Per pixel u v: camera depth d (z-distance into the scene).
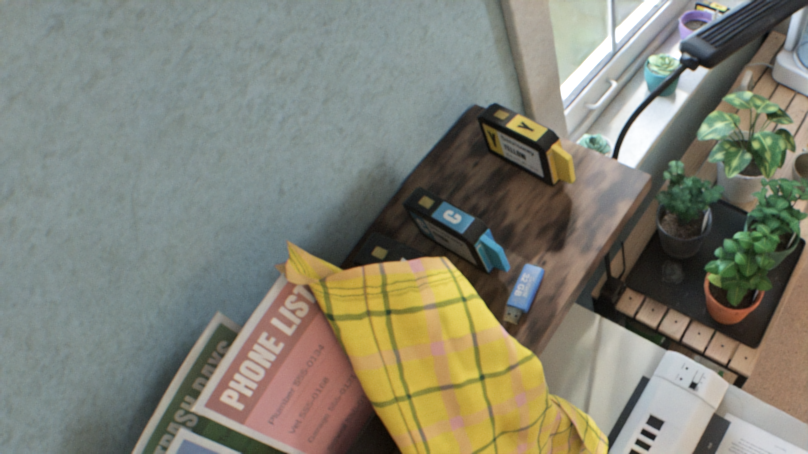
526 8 0.464
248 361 0.257
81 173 0.182
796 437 0.891
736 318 1.007
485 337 0.375
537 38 0.511
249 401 0.267
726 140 1.013
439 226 0.395
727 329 1.053
